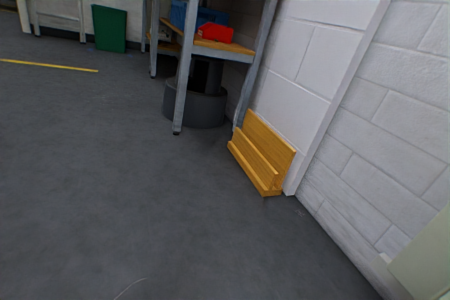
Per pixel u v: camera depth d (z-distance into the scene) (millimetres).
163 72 2413
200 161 1163
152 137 1261
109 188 878
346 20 777
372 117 751
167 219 813
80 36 2617
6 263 588
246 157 1188
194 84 1726
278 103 1113
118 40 2642
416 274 473
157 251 703
